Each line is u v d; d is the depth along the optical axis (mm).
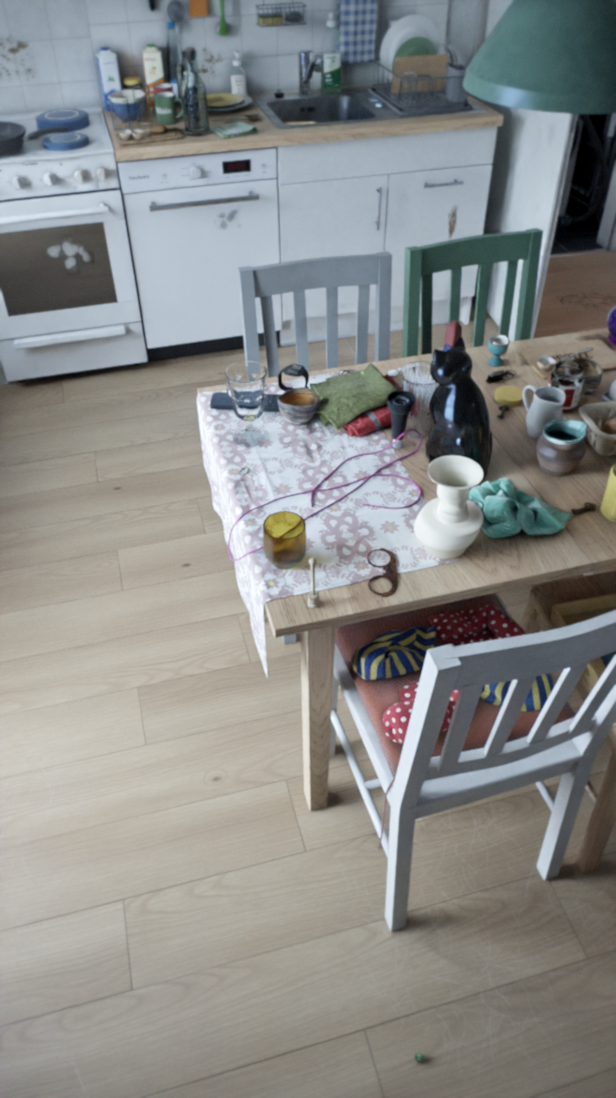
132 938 1673
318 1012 1564
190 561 2530
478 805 1893
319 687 1560
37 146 2854
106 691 2155
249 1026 1547
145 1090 1469
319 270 2044
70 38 3025
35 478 2862
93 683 2175
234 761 1990
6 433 3077
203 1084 1475
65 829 1858
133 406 3208
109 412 3178
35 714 2101
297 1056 1508
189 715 2094
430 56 3119
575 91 1118
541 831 1841
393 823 1456
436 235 3334
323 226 3179
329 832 1846
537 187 3098
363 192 3130
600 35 1103
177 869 1784
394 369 1944
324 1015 1560
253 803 1903
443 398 1546
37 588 2449
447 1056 1504
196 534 2626
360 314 2144
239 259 3187
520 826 1851
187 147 2827
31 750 2019
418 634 1615
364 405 1725
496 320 3677
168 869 1784
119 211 2932
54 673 2202
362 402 1726
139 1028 1546
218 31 3113
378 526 1511
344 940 1666
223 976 1616
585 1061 1494
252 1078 1482
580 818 1864
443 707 1138
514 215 3337
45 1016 1563
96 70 3118
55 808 1898
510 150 3292
